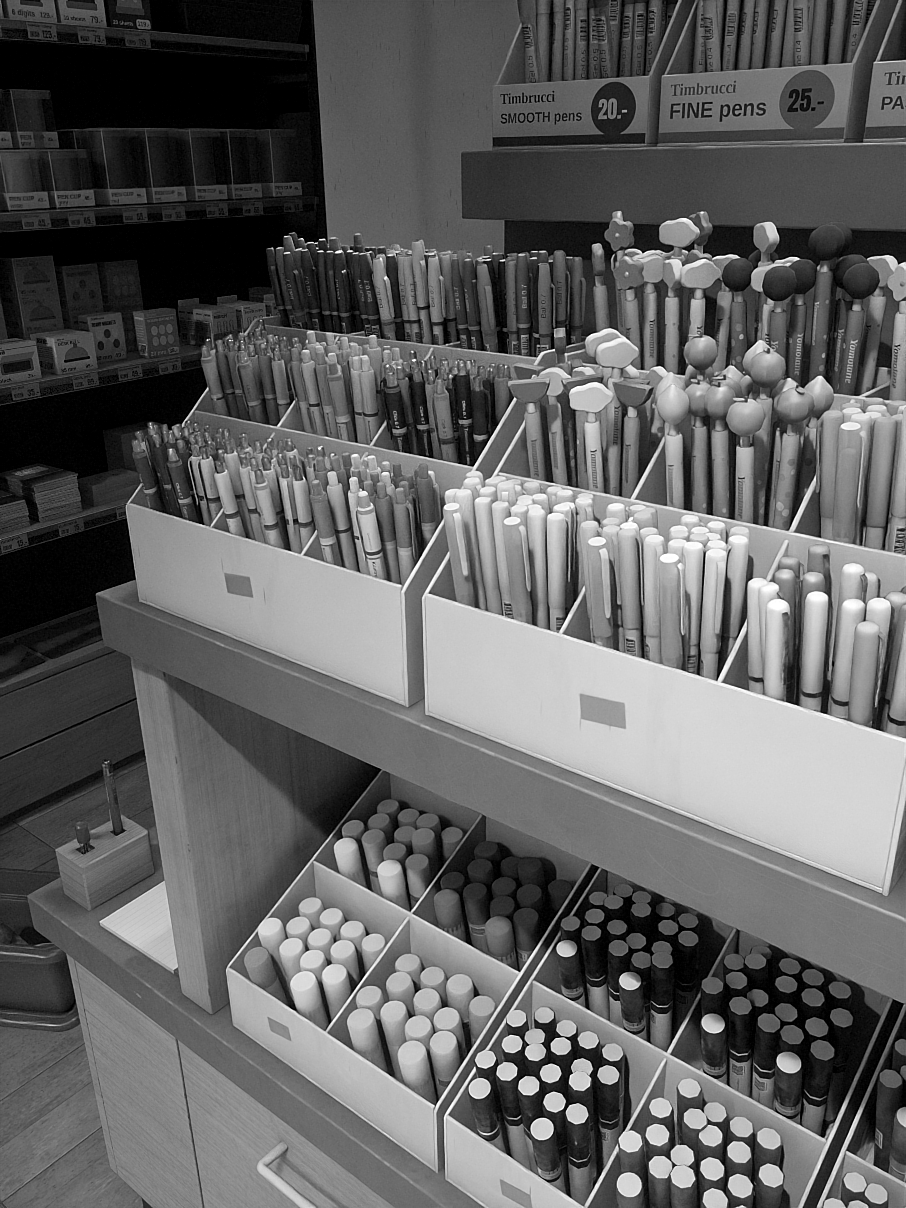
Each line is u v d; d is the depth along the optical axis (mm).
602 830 618
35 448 2424
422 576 690
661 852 594
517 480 664
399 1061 883
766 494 662
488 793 671
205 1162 1212
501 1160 827
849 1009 831
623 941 881
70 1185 1525
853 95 667
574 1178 825
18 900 1950
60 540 2532
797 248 715
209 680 838
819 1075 777
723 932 919
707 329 775
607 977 938
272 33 2371
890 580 551
